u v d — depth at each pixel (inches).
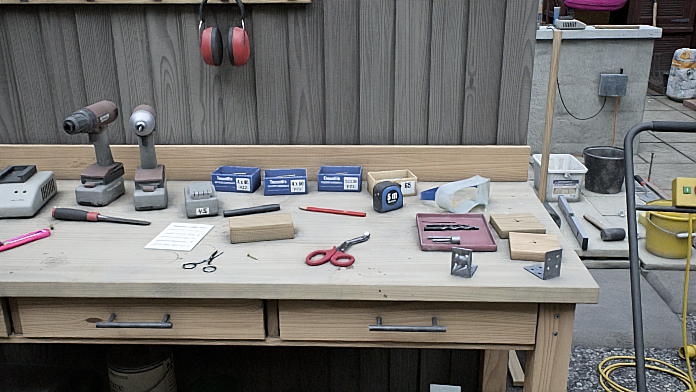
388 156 73.32
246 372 85.31
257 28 70.89
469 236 59.07
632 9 317.72
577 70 198.99
